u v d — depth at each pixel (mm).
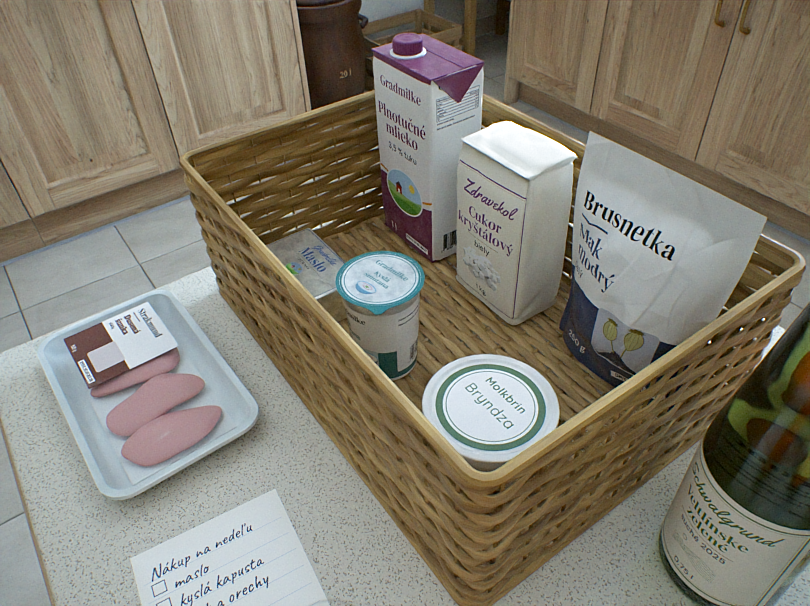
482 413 442
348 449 469
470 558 353
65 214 1947
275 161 599
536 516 353
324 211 663
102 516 457
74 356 547
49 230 1944
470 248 569
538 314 591
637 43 1969
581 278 491
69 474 484
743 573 352
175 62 1831
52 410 531
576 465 346
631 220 440
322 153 625
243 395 508
